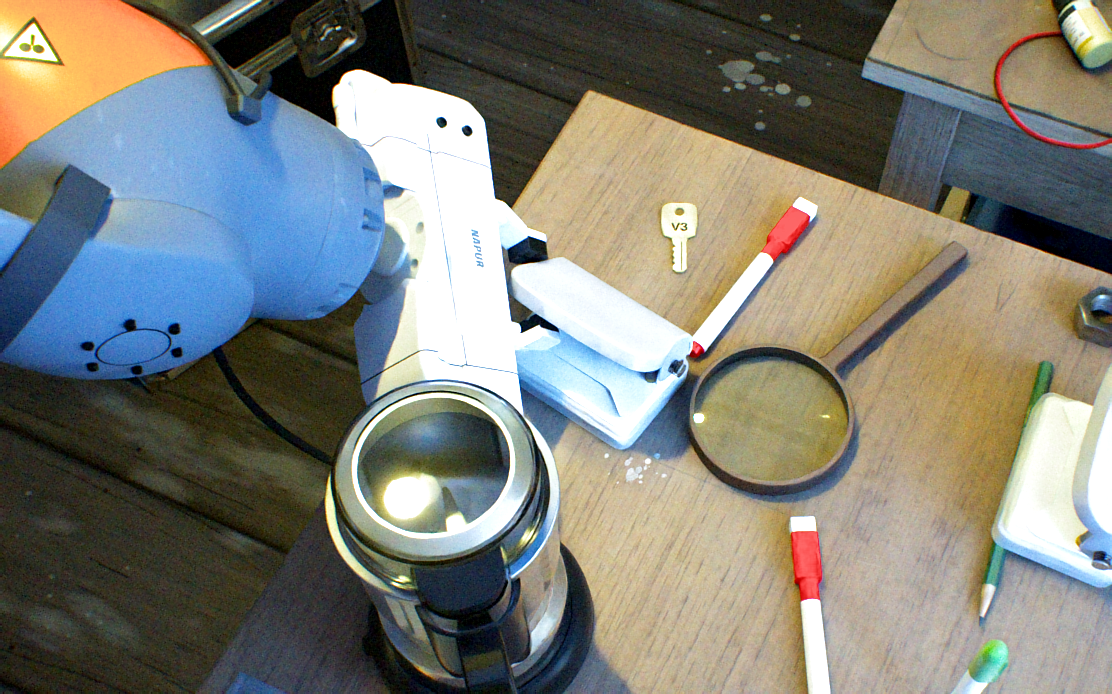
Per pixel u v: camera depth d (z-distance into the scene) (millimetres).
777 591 751
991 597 743
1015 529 740
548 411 807
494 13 2101
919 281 831
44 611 1659
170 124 544
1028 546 745
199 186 549
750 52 2054
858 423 799
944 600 747
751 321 834
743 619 744
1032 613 743
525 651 635
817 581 745
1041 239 1464
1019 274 846
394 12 1625
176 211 537
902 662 731
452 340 693
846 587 752
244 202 574
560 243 864
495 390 700
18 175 524
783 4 2097
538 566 609
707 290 845
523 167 1963
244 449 1756
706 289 846
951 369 815
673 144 900
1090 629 738
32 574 1681
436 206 718
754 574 756
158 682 1613
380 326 686
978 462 786
